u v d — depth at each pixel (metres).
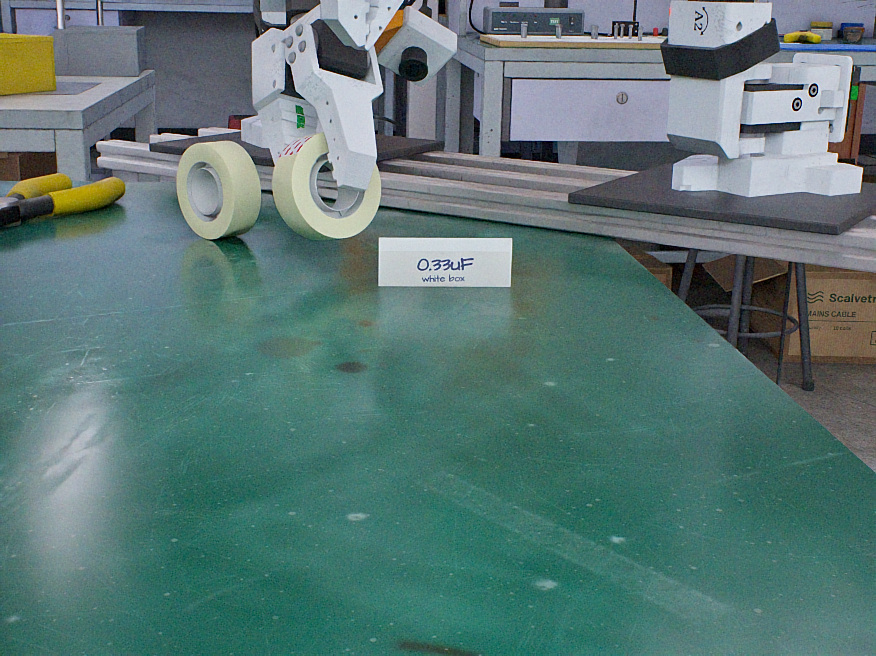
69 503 0.348
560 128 2.503
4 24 5.588
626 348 0.507
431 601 0.297
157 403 0.430
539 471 0.377
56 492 0.355
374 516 0.343
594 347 0.507
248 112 6.519
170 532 0.331
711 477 0.375
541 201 0.744
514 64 2.452
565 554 0.323
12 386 0.444
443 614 0.291
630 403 0.440
